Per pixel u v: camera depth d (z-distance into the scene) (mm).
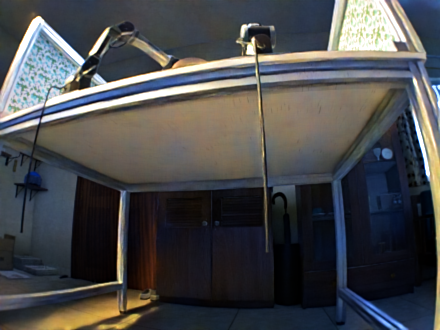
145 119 754
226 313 1550
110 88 584
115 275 2237
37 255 2495
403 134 1926
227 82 519
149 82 570
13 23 2064
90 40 2638
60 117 616
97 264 2302
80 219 2500
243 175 1412
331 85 497
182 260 1816
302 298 1601
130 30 875
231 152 1048
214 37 2764
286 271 1752
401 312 1066
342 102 645
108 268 2272
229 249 1773
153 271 2176
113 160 1145
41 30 932
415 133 1964
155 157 1106
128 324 1207
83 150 1007
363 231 1578
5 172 2301
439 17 1919
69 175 2705
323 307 1509
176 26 2572
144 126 802
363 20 735
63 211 2581
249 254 1734
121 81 580
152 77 558
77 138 879
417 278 1513
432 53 2211
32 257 2411
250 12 2383
